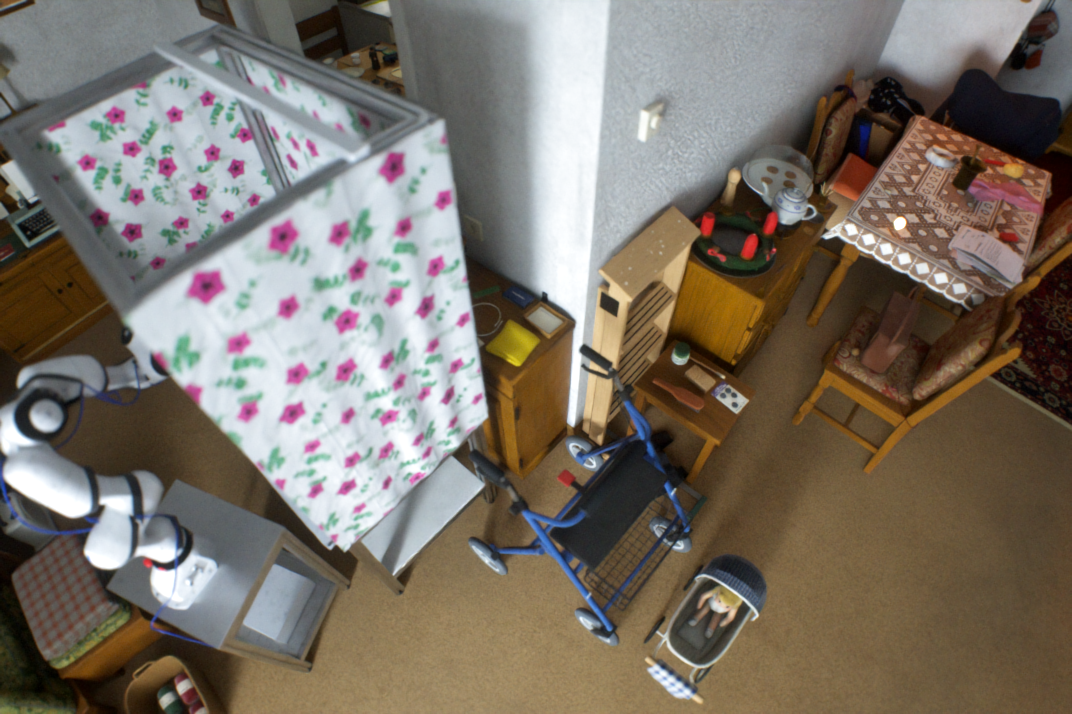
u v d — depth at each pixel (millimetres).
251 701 1842
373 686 1889
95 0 2414
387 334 1136
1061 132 3788
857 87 3169
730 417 2035
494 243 1910
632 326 1949
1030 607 1961
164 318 711
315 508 1268
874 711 1786
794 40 1931
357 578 2128
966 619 1953
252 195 1628
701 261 1964
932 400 1868
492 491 2238
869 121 2746
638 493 1712
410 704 1855
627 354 2163
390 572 1919
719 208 2048
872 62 3339
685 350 2129
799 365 2706
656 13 1151
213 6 2157
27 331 2630
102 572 1716
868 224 2211
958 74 3197
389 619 2035
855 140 2804
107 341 2868
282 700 1849
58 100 1058
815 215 2136
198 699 1830
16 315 2544
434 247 1099
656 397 2092
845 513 2245
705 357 2288
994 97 2628
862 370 2099
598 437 2413
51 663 1562
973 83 2669
